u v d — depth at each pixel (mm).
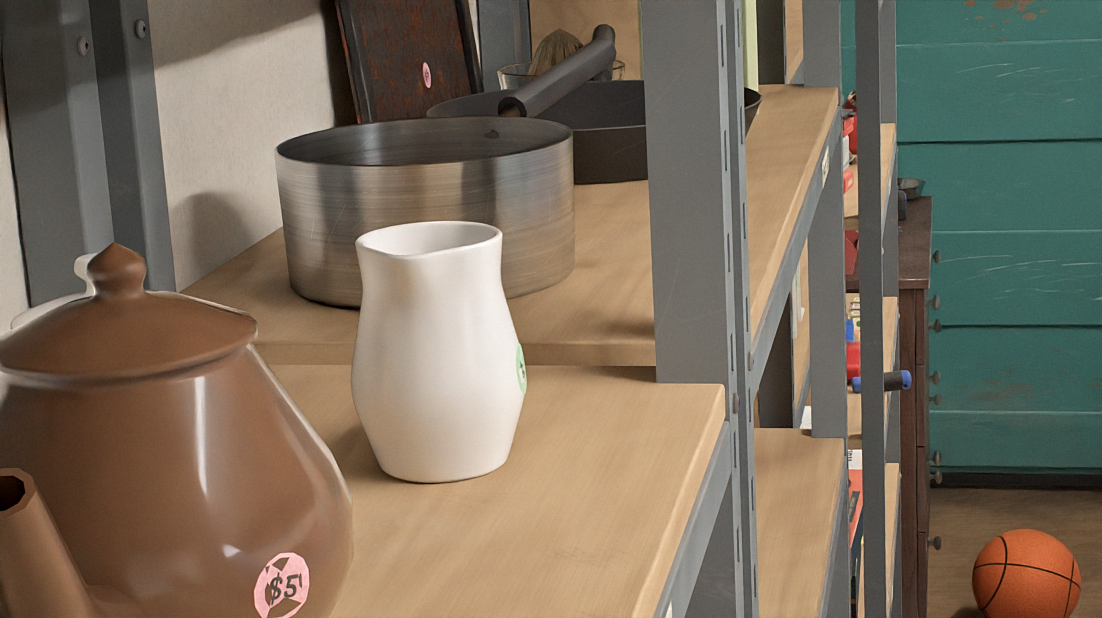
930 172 5184
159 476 573
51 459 574
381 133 1255
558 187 1140
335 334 1072
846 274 4231
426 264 787
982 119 5110
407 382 799
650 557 725
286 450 602
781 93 1886
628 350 1026
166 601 567
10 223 986
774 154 1555
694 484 828
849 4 5119
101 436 574
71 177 980
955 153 5159
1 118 977
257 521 582
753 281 1140
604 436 870
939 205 5201
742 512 1033
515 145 1244
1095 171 5100
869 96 2992
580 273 1184
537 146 1230
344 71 1532
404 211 1094
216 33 1265
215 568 572
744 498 1031
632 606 681
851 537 3257
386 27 1576
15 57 970
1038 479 5323
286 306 1142
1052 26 5032
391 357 802
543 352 1035
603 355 1029
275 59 1376
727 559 961
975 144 5143
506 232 1112
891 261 4002
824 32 1898
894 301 3981
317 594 601
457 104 1634
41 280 997
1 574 495
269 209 1362
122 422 575
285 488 594
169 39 1189
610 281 1160
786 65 2018
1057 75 5046
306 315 1118
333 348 1058
